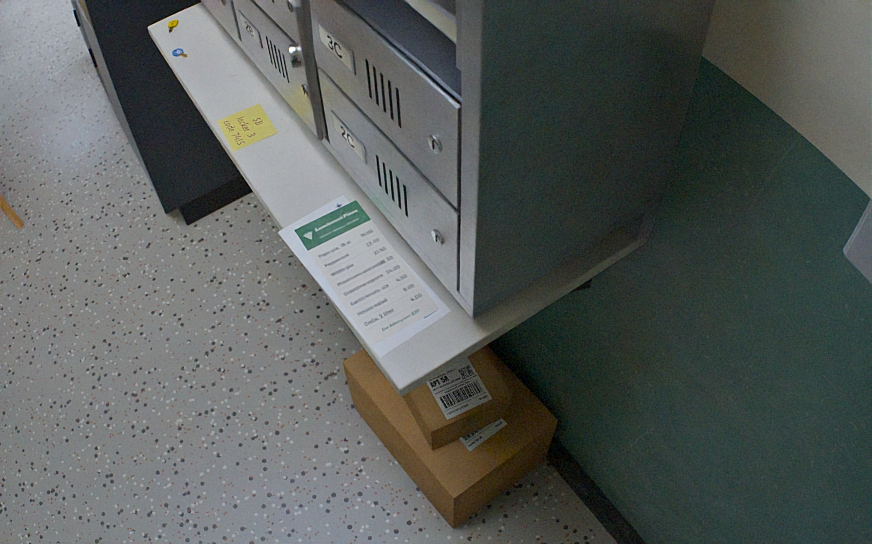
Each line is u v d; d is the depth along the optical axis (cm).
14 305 198.2
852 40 50.9
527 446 147.6
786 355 79.8
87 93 259.5
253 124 108.2
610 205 80.7
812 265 69.5
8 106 260.7
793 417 83.1
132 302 198.2
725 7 63.1
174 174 196.4
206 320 194.2
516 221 70.4
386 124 72.8
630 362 115.2
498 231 69.7
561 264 91.0
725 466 103.0
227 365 185.6
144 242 211.5
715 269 85.4
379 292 88.9
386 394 153.6
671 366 104.7
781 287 75.7
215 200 214.7
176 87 176.6
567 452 157.8
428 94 61.1
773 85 63.0
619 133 70.6
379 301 88.1
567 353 134.5
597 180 74.6
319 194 99.0
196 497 163.3
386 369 82.7
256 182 100.8
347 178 100.7
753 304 81.6
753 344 84.9
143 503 161.8
